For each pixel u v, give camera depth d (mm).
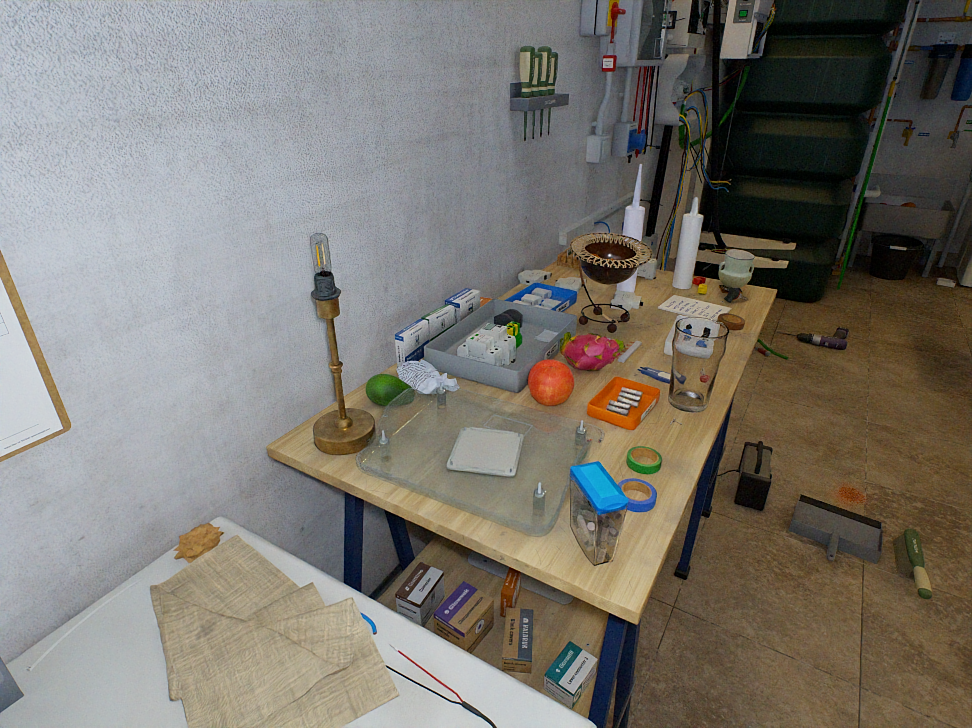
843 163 3183
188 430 856
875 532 1856
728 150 3449
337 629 701
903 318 3376
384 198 1104
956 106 3851
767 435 2339
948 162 3985
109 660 671
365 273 1109
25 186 613
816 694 1390
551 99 1483
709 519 1916
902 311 3468
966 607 1608
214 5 739
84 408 720
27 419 650
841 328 3121
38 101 605
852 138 3121
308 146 920
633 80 2112
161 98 710
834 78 3054
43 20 593
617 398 1045
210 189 794
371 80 1002
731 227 3625
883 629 1547
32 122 605
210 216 804
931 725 1325
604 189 2124
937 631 1541
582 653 1066
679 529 1876
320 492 1149
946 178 4025
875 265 3978
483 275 1504
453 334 1246
